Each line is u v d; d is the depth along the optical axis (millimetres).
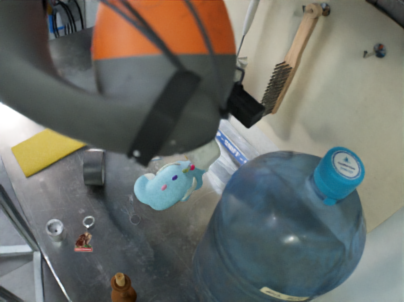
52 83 212
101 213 810
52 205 793
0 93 221
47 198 802
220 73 254
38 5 235
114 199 842
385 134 531
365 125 560
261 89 746
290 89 675
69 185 839
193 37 232
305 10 479
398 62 455
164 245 790
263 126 795
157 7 225
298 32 541
